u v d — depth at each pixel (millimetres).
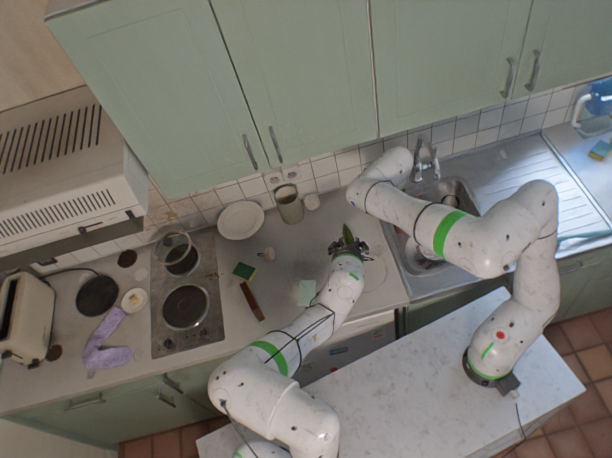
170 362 1643
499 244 969
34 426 1837
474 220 1029
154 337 1708
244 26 964
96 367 1675
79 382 1664
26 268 1946
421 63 1136
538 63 1168
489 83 1235
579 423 2065
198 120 1133
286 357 1027
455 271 1643
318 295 1305
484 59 1166
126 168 1108
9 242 1135
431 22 1049
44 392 1667
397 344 1532
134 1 875
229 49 999
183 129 1145
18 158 1195
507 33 1116
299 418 854
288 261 1793
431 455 1326
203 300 1746
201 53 992
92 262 1977
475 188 1829
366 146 1791
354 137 1293
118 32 916
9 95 1315
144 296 1814
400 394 1440
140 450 2369
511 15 1077
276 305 1694
